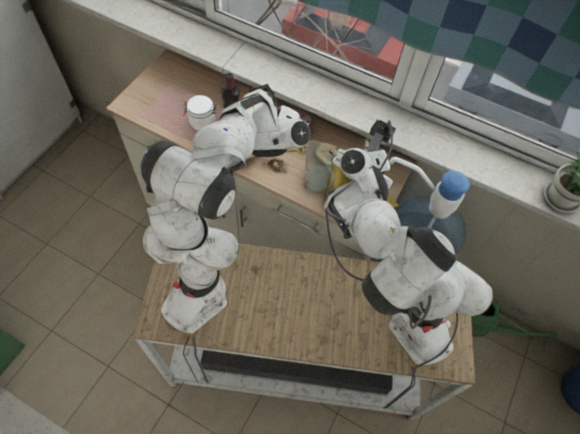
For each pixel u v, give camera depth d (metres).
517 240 2.012
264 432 2.170
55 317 2.387
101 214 2.678
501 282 2.289
